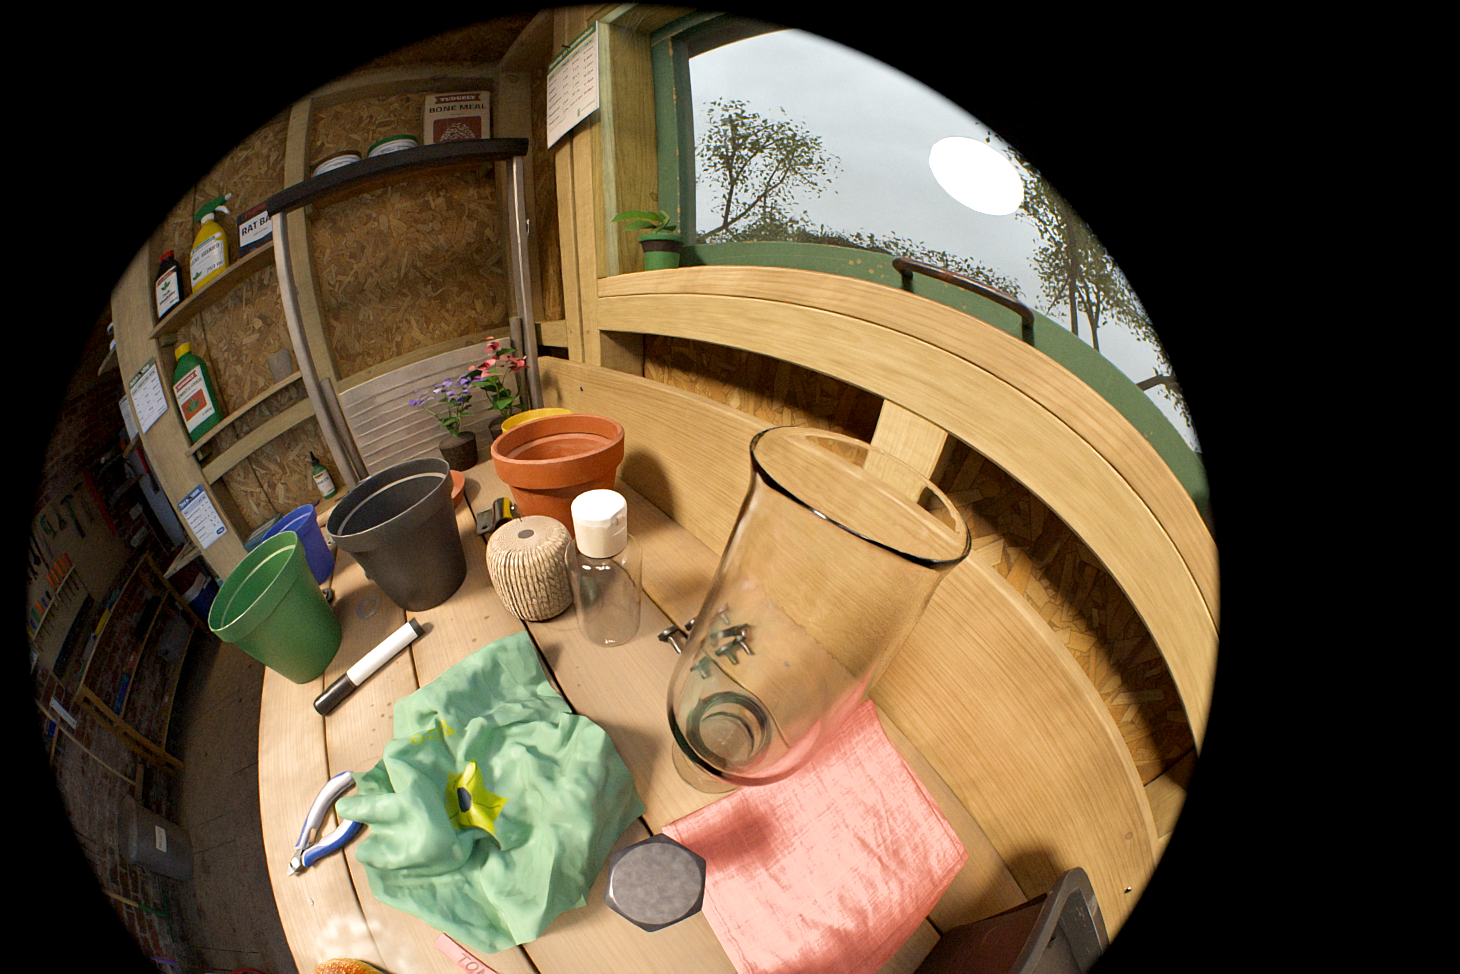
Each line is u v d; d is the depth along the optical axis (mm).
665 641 281
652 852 103
